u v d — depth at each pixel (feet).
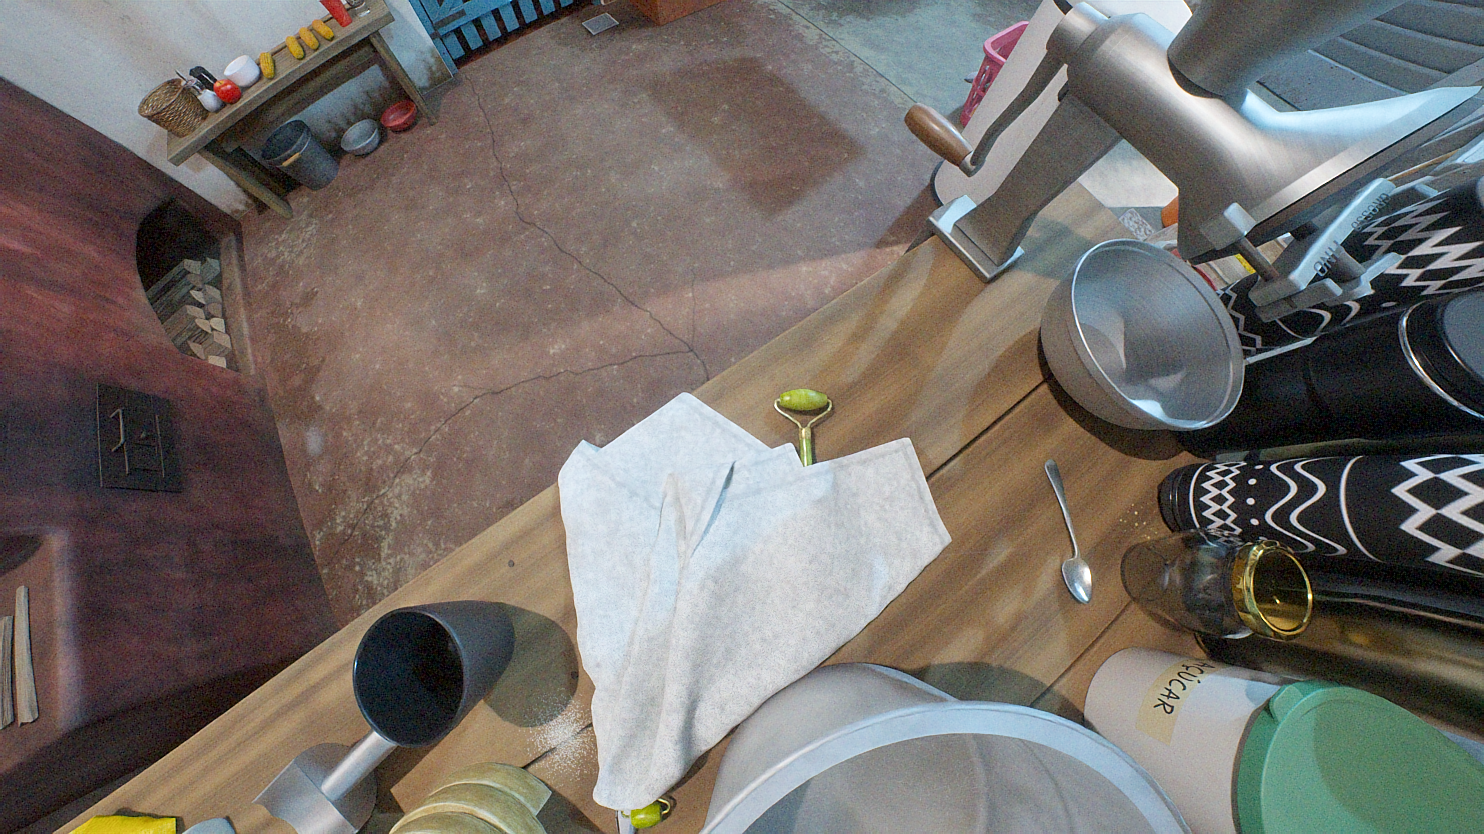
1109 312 1.050
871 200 4.374
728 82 4.964
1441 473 0.472
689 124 4.766
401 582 3.438
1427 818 0.440
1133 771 0.438
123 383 2.450
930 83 4.903
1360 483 0.540
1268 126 0.475
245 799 0.810
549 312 4.112
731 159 4.586
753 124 4.735
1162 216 4.253
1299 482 0.629
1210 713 0.574
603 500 0.938
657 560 0.881
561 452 3.717
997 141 3.333
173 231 3.943
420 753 0.854
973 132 3.545
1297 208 0.450
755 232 4.293
